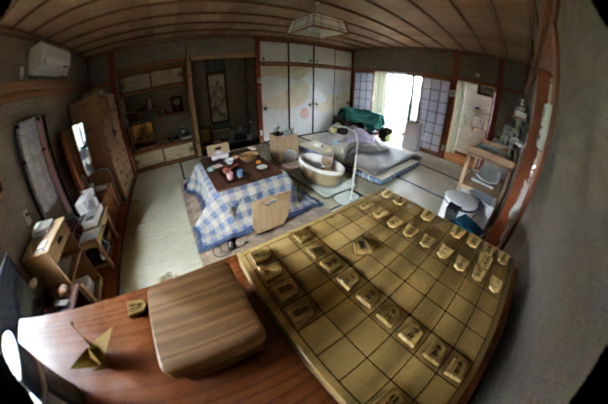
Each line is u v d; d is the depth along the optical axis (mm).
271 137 3546
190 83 3246
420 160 3819
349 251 295
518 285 251
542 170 397
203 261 1612
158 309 163
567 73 174
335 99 5433
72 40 1015
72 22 718
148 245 1719
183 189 2731
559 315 71
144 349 161
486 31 1519
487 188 1766
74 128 1477
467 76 2962
